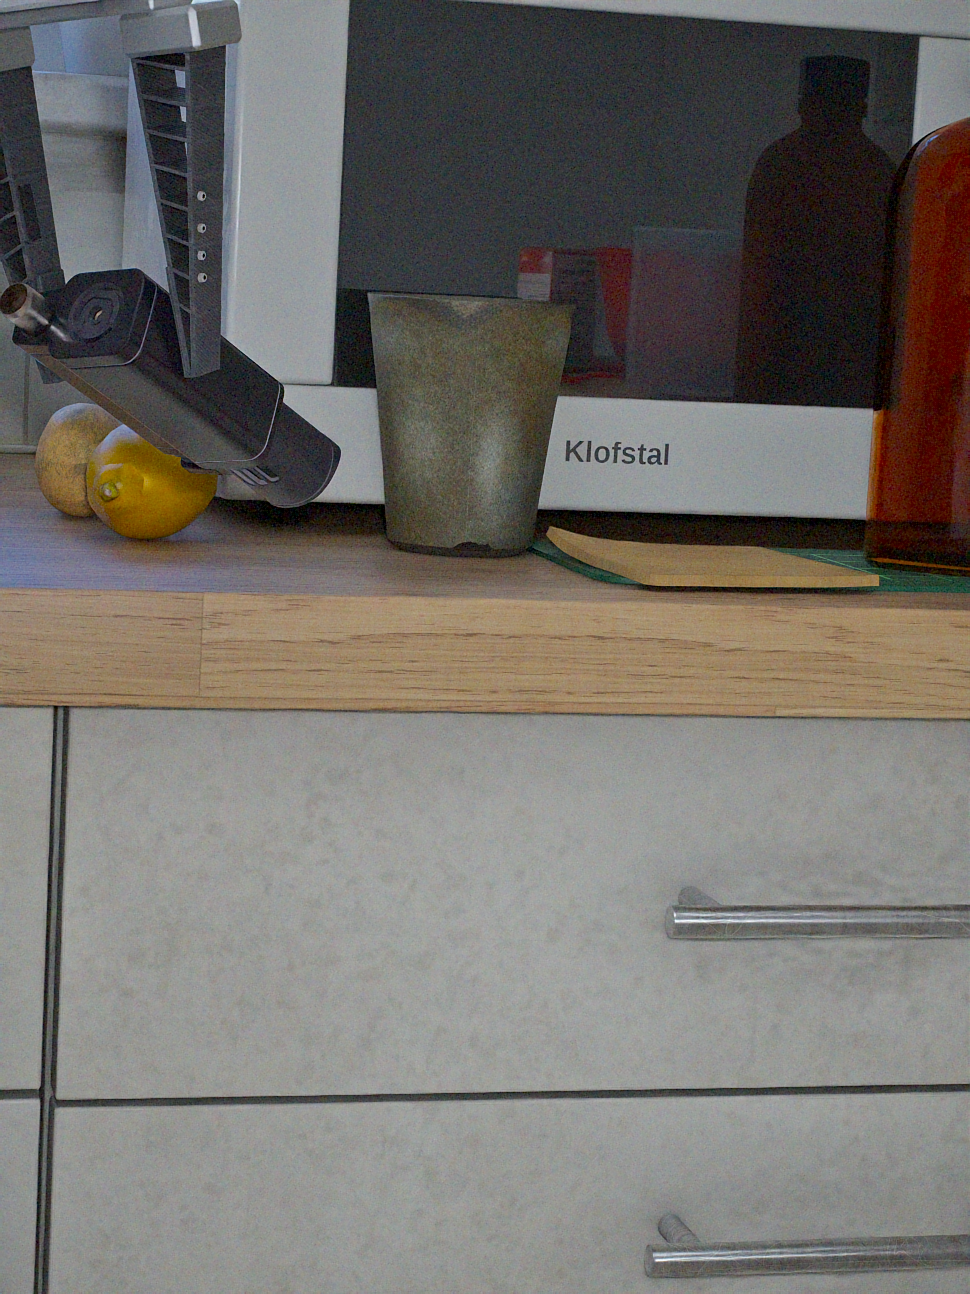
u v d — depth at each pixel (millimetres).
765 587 1138
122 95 1571
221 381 882
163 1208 1096
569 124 1247
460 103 1242
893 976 1153
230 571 1097
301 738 1084
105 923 1076
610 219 1260
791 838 1135
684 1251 1102
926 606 1105
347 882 1095
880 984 1152
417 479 1186
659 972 1130
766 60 1267
